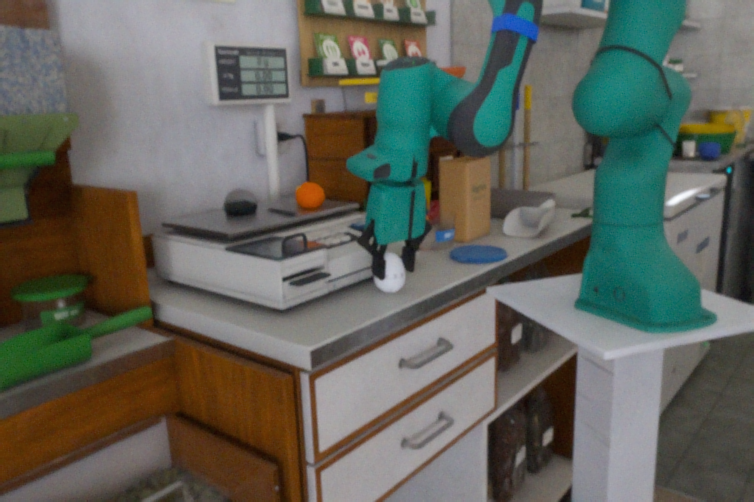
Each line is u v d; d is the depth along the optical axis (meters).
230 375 0.974
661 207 1.012
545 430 1.938
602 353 0.886
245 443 0.985
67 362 0.939
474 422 1.343
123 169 1.321
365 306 1.067
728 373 2.805
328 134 1.631
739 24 3.643
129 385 1.010
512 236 1.534
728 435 2.312
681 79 1.012
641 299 0.971
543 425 1.922
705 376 2.784
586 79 0.942
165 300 1.139
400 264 1.120
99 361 0.981
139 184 1.353
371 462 1.074
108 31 1.262
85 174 1.260
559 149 2.954
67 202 1.201
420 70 0.948
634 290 0.980
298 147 1.696
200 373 1.027
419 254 1.309
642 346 0.901
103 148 1.282
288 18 1.615
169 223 1.221
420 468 1.195
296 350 0.915
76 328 0.977
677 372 2.512
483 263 1.308
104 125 1.278
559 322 0.999
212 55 1.287
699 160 2.935
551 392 2.008
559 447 2.030
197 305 1.104
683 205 2.258
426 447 1.206
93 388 0.964
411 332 1.120
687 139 3.186
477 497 1.491
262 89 1.393
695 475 2.082
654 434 1.112
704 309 1.008
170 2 1.358
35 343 0.979
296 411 0.950
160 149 1.381
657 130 1.005
